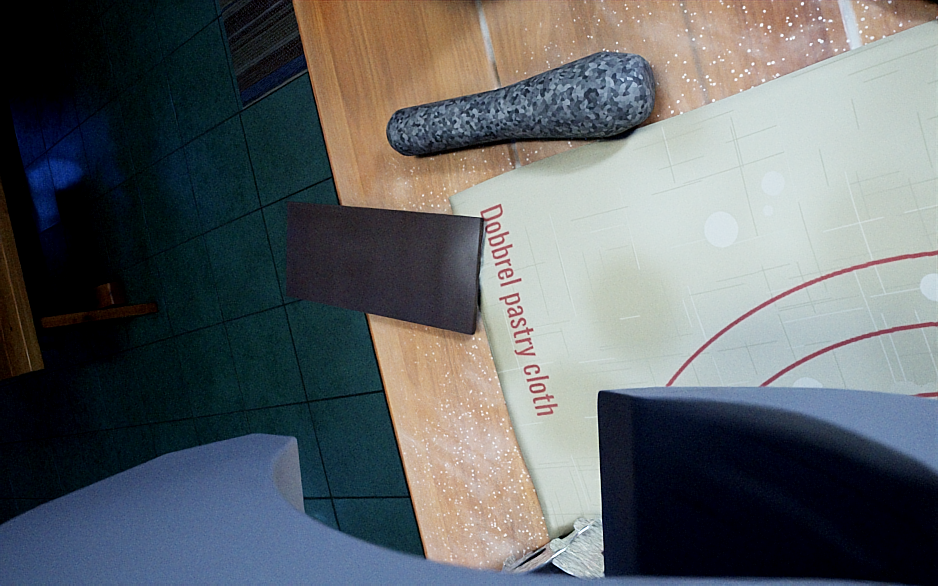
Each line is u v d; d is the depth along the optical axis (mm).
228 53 1709
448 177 333
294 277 399
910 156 222
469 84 319
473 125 289
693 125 262
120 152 2067
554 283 306
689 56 259
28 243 1841
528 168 306
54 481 2702
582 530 287
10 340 1716
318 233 381
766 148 248
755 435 60
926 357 227
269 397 1802
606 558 107
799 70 238
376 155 357
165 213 1968
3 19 2416
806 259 245
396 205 354
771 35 242
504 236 318
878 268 232
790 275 249
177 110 1867
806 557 54
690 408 70
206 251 1876
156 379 2124
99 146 2135
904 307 229
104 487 55
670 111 267
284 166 1644
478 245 318
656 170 272
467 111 288
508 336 324
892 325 232
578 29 284
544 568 261
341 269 374
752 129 249
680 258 272
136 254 2092
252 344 1812
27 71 2358
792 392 66
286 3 1559
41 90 2315
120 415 2296
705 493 69
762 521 60
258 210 1723
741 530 63
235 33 1675
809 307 247
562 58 290
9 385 2836
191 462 64
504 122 280
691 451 70
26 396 2745
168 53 1857
